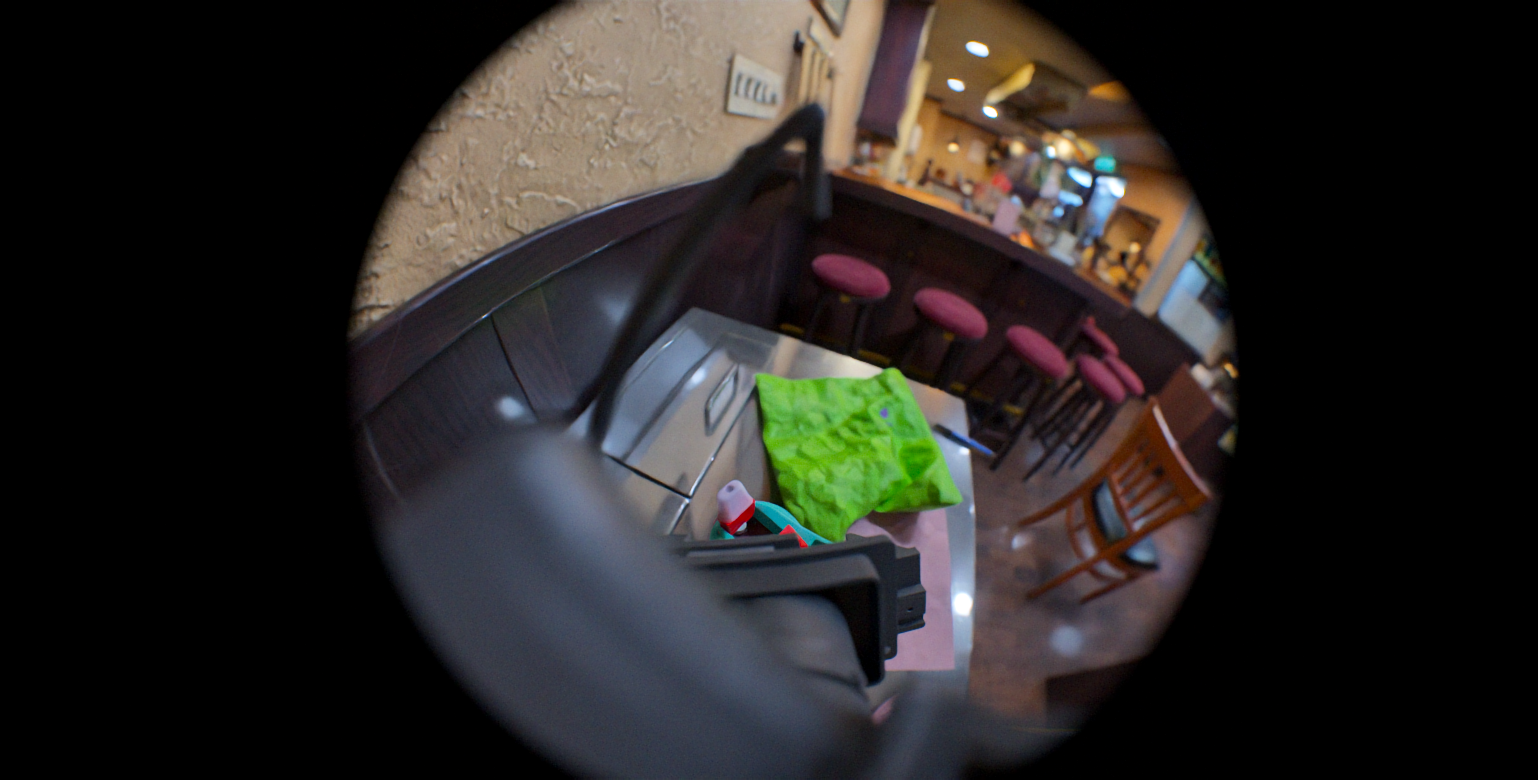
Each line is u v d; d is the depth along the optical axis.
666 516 0.340
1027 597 1.011
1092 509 0.874
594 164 0.293
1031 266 1.198
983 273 1.317
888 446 0.420
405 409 0.162
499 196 0.200
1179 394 1.543
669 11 0.235
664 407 0.453
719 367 0.535
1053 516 1.338
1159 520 0.564
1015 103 2.079
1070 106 1.261
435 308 0.167
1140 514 0.652
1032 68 1.209
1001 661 0.814
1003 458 1.449
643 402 0.452
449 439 0.217
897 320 1.624
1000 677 0.767
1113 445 1.891
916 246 1.350
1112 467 0.858
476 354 0.234
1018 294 1.308
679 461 0.395
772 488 0.396
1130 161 2.018
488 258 0.206
